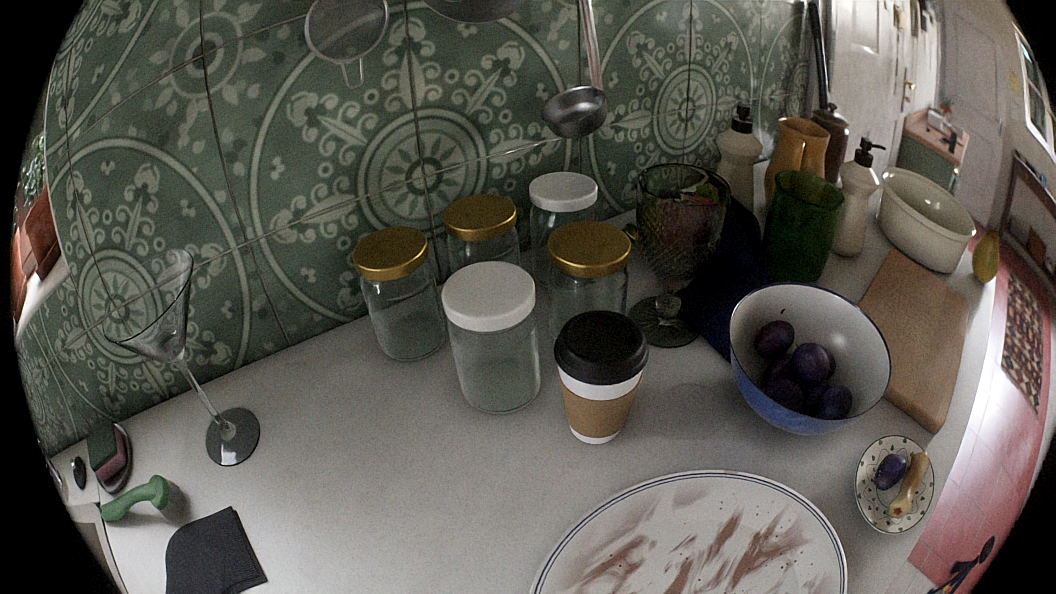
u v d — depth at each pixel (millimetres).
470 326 340
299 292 453
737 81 689
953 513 807
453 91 448
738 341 407
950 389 334
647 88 590
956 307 439
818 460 331
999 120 1821
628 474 348
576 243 408
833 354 399
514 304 346
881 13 889
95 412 299
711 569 259
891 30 994
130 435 322
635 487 310
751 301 412
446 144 475
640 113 606
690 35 585
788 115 834
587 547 277
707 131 704
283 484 327
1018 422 918
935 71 1891
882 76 1045
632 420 393
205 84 290
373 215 466
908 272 511
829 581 213
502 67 464
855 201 532
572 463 360
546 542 302
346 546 287
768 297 420
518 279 370
